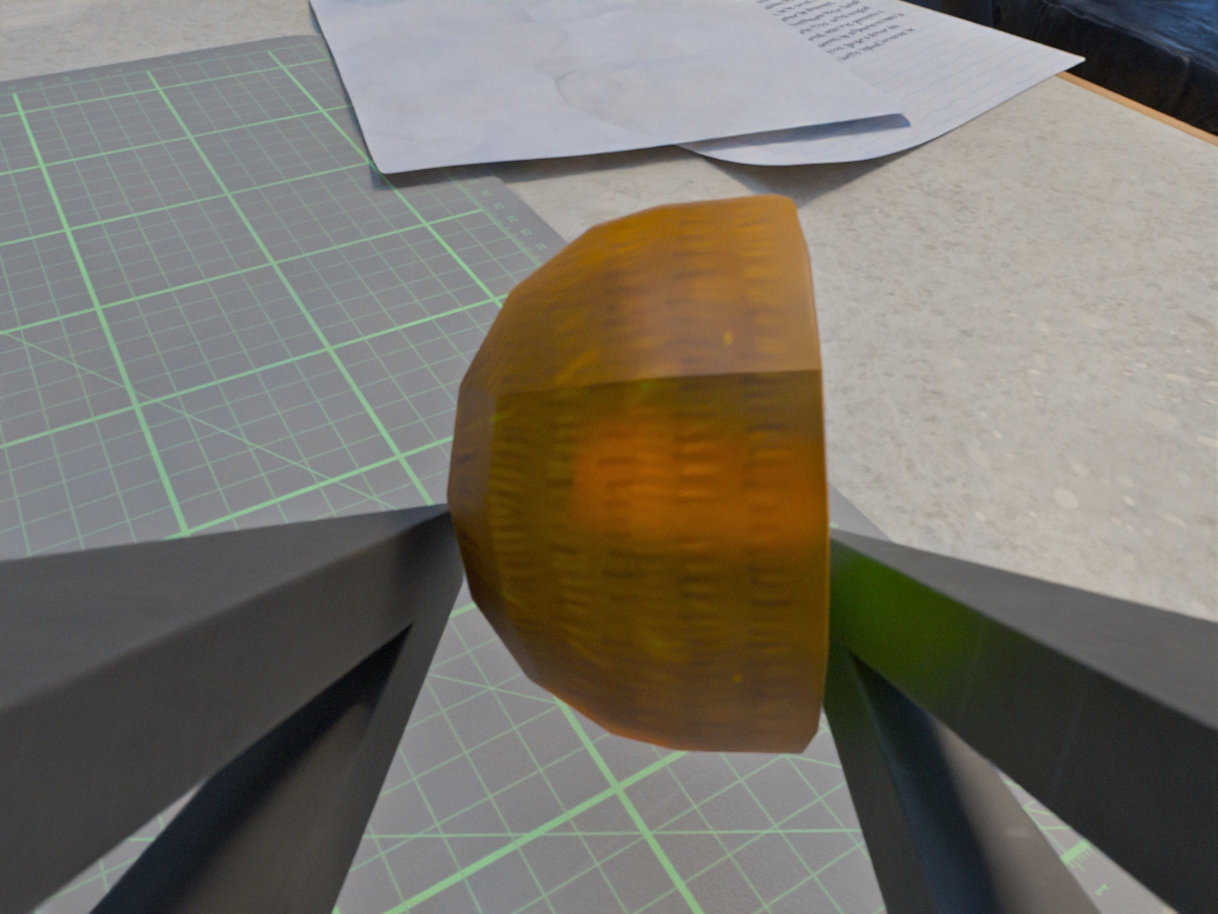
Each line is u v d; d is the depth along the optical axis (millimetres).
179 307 278
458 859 163
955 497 236
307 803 75
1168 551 225
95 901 156
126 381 253
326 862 75
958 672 68
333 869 77
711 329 76
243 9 470
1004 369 275
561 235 322
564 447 77
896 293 302
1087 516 232
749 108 398
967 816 78
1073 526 230
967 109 408
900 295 301
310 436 239
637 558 76
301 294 285
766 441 74
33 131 358
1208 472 245
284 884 70
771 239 81
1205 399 267
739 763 177
